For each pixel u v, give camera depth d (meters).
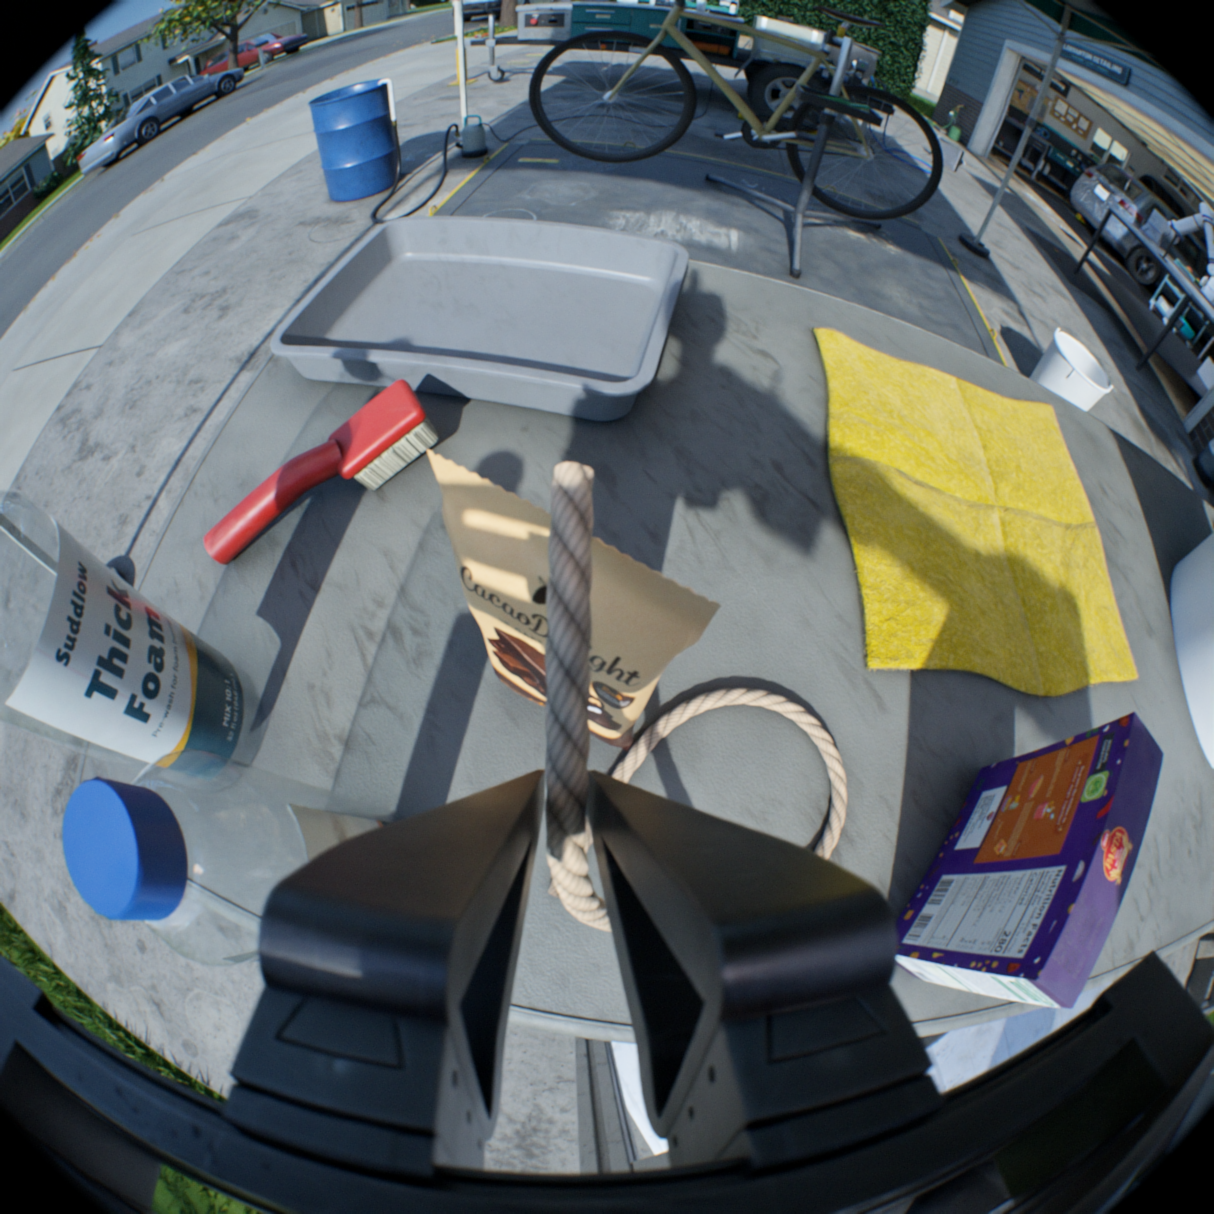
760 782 0.273
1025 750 0.283
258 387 0.368
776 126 1.517
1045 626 0.316
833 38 0.981
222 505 0.322
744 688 0.285
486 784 0.265
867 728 0.286
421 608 0.300
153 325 1.529
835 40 0.967
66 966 0.636
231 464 0.336
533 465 0.342
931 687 0.298
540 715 0.281
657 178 1.994
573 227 0.397
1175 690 0.307
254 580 0.301
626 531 0.327
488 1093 0.057
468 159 2.067
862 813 0.267
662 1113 0.056
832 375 0.393
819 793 0.271
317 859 0.052
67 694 0.122
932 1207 0.152
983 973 0.149
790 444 0.364
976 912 0.185
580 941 0.237
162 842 0.082
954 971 0.171
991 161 4.109
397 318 0.397
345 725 0.271
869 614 0.308
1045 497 0.368
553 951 0.234
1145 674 0.311
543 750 0.274
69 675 0.122
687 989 0.072
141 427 1.289
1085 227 3.830
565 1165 0.656
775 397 0.382
